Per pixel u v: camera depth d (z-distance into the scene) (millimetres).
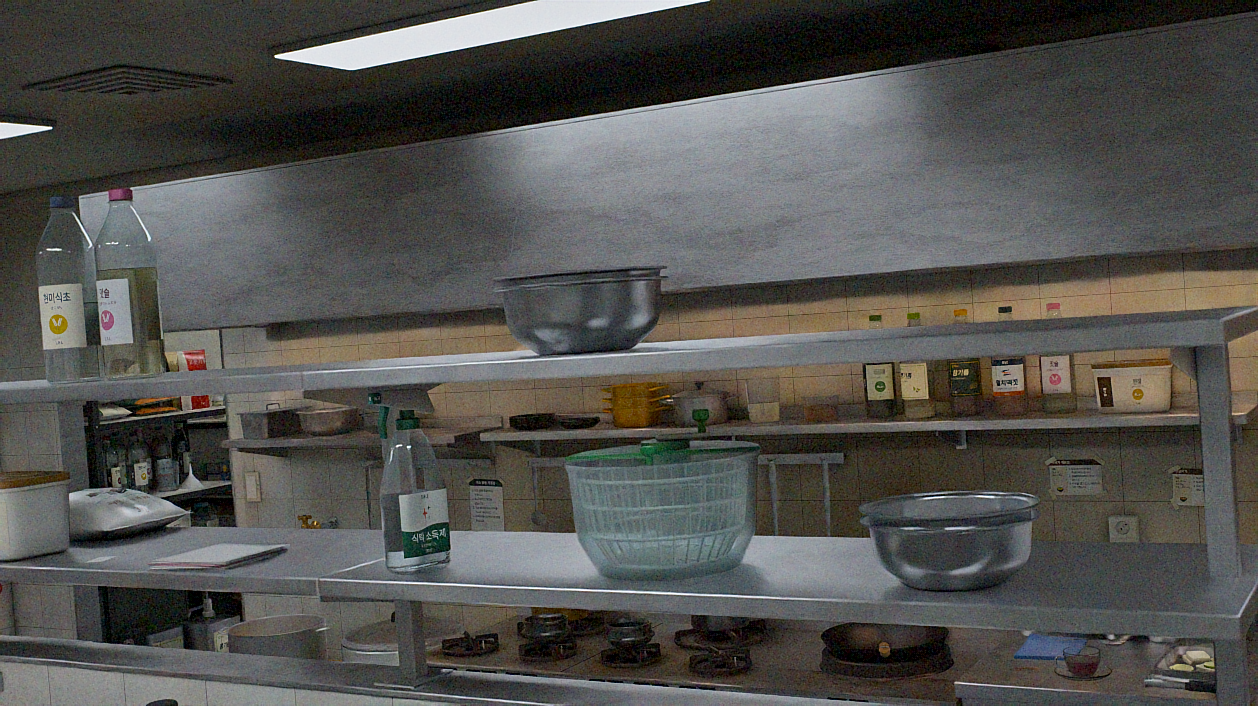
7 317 6527
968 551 1601
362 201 4351
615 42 3953
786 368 4601
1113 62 3230
